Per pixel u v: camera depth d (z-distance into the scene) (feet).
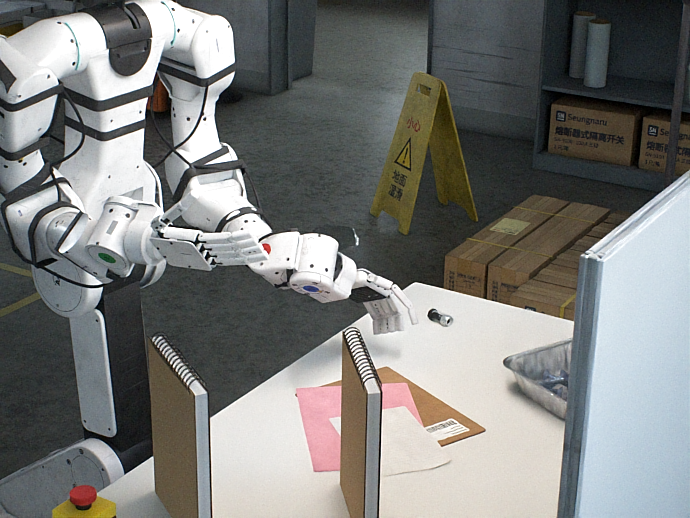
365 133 22.360
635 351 4.837
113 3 7.836
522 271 14.057
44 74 7.236
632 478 5.164
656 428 5.308
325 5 32.133
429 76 17.894
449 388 8.243
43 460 9.128
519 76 21.831
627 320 4.674
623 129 19.986
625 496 5.134
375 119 23.145
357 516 6.667
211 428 7.730
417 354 8.674
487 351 8.734
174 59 8.453
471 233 18.118
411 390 8.183
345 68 26.445
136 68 7.855
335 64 26.732
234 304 15.804
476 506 7.016
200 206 8.545
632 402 4.943
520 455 7.510
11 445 12.689
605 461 4.810
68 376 14.022
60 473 8.901
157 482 7.012
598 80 20.117
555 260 14.355
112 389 8.571
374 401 6.261
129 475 7.239
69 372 14.107
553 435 7.726
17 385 13.815
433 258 17.257
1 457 12.482
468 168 20.725
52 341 14.791
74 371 14.130
